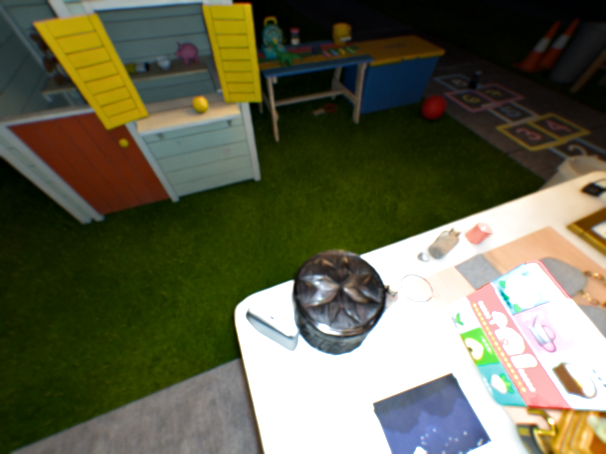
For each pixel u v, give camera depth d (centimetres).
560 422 37.8
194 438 93.0
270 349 44.7
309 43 206.3
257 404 39.7
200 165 153.1
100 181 136.8
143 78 163.4
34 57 154.4
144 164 138.7
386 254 57.0
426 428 37.5
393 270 54.5
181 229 148.5
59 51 86.9
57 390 101.2
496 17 445.4
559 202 67.5
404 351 44.0
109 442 92.1
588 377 26.7
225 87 120.7
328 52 194.1
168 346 111.0
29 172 120.4
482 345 40.7
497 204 167.2
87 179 133.3
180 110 122.8
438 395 40.1
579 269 54.9
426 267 55.0
